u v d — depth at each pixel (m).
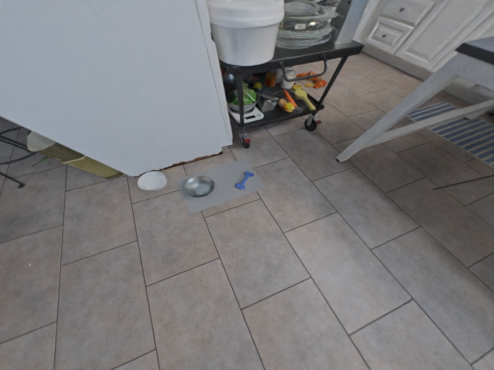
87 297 0.667
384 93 1.466
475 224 0.835
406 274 0.716
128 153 0.763
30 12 0.312
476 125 1.233
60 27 0.342
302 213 0.862
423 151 1.099
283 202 0.895
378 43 1.682
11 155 1.065
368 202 0.898
